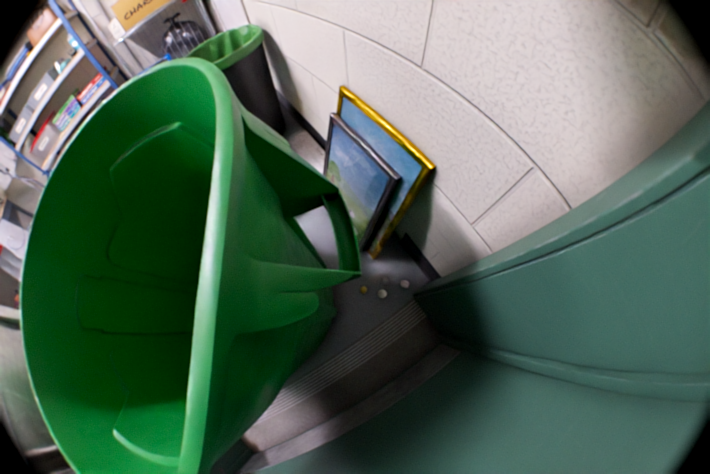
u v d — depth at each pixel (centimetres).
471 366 46.5
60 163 18.4
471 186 37.5
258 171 21.6
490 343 41.8
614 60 6.7
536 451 14.0
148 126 29.8
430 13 19.6
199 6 89.0
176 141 34.1
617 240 9.7
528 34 12.6
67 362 16.7
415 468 25.1
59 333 17.9
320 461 41.8
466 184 38.4
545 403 19.9
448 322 61.4
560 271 16.8
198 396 8.0
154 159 36.2
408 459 28.4
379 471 28.7
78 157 22.0
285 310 15.8
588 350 15.8
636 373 8.6
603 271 11.8
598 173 15.1
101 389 21.1
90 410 14.8
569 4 6.5
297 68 67.5
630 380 8.8
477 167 33.3
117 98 20.9
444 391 44.5
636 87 6.2
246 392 14.7
